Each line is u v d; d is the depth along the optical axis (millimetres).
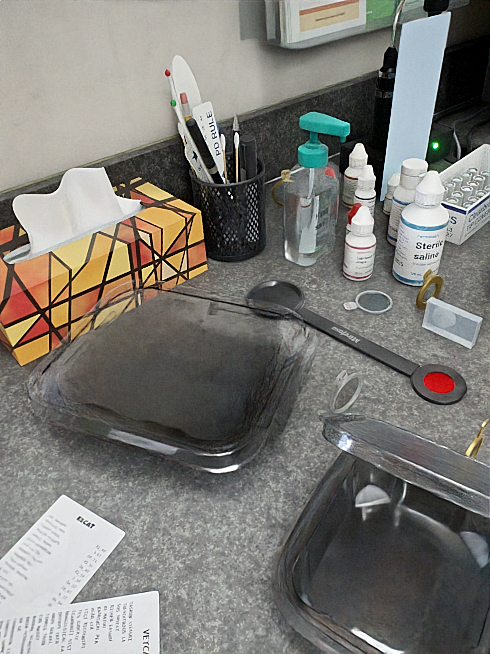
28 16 506
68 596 343
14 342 491
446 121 928
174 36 605
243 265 620
